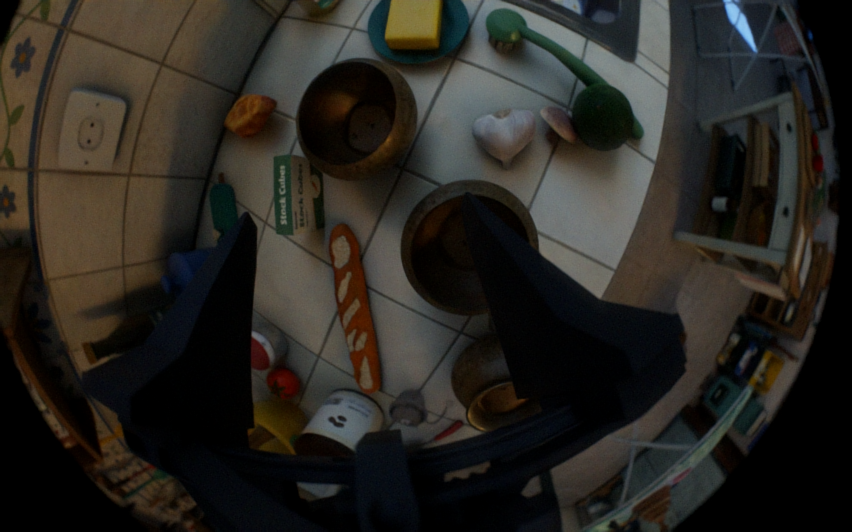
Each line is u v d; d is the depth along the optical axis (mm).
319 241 333
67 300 111
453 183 225
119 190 208
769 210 369
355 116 302
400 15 271
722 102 842
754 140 454
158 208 286
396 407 287
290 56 348
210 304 56
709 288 863
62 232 115
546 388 57
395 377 312
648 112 252
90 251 165
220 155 371
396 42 279
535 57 284
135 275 256
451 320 300
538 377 62
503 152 253
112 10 102
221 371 53
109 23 108
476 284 262
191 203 354
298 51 345
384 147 226
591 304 56
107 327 187
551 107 255
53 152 90
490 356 242
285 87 347
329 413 264
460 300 248
